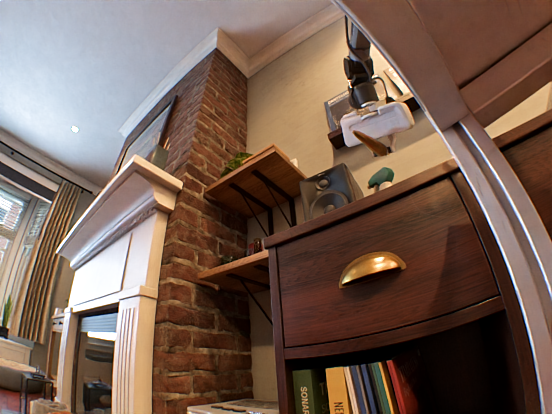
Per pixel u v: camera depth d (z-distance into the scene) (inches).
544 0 4.37
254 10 62.72
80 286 47.54
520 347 6.95
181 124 51.64
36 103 74.28
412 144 33.37
